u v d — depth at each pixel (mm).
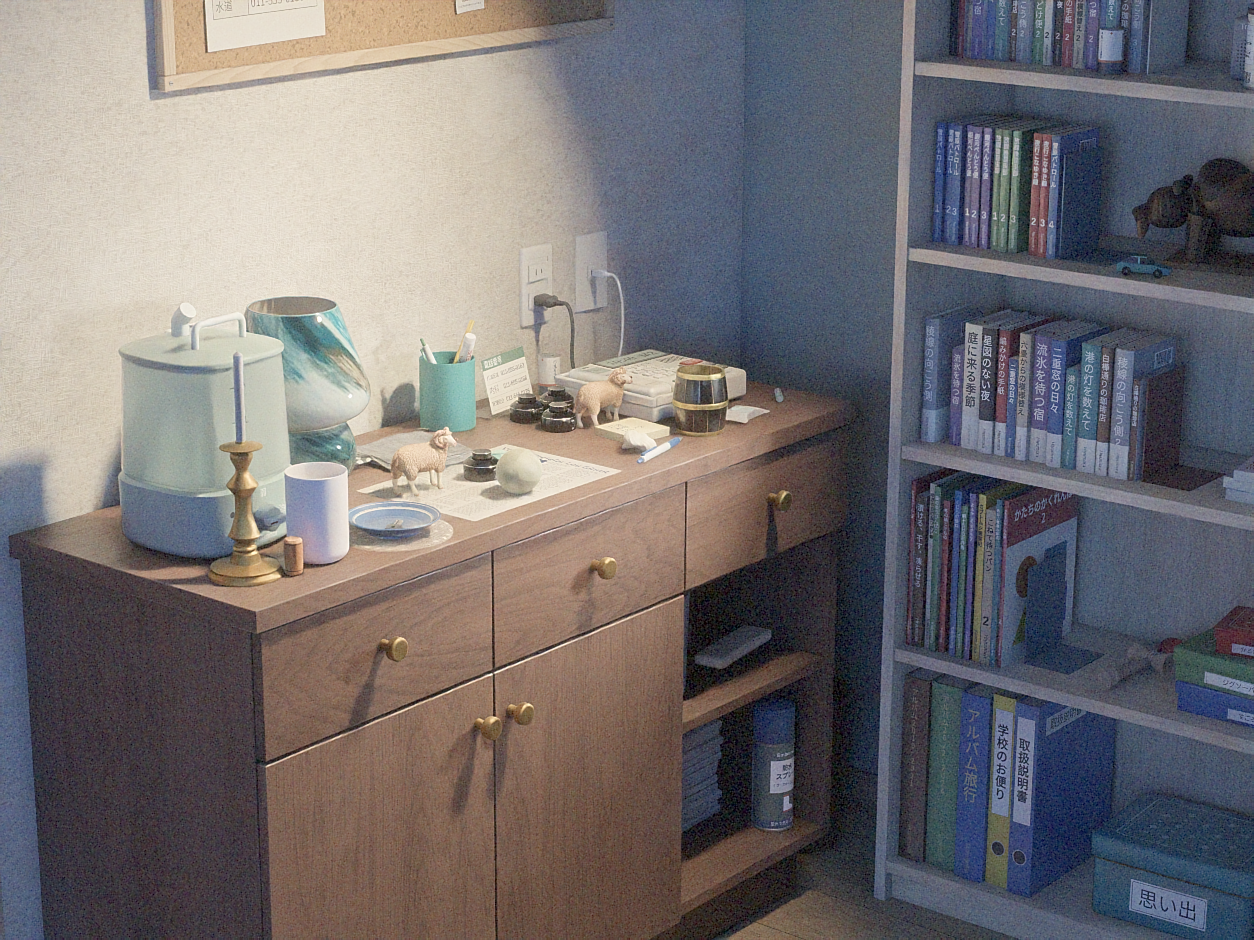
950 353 3860
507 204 3851
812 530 3835
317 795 3090
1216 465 3756
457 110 3729
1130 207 3843
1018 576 3850
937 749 3964
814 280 4257
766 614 4018
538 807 3433
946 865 4001
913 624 3939
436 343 3783
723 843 3971
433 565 3168
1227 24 3684
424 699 3219
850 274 4209
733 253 4321
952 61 3685
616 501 3434
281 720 3018
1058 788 3917
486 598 3271
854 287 4209
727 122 4243
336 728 3095
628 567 3495
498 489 3410
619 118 4022
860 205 4168
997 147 3710
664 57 4083
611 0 3928
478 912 3373
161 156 3310
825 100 4167
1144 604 3973
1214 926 3740
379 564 3106
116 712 3166
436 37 3651
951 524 3870
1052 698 3779
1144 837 3808
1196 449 3838
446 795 3279
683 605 3611
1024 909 3887
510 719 3353
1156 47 3558
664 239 4167
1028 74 3583
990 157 3716
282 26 3415
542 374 3871
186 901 3158
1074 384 3696
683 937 3860
